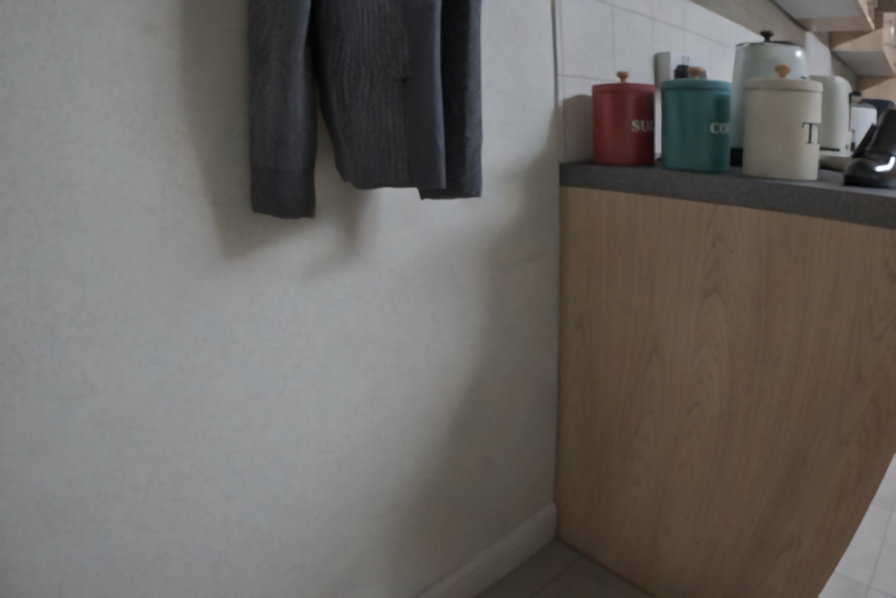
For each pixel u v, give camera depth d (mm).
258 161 441
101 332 396
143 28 363
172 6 375
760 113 551
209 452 492
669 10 932
